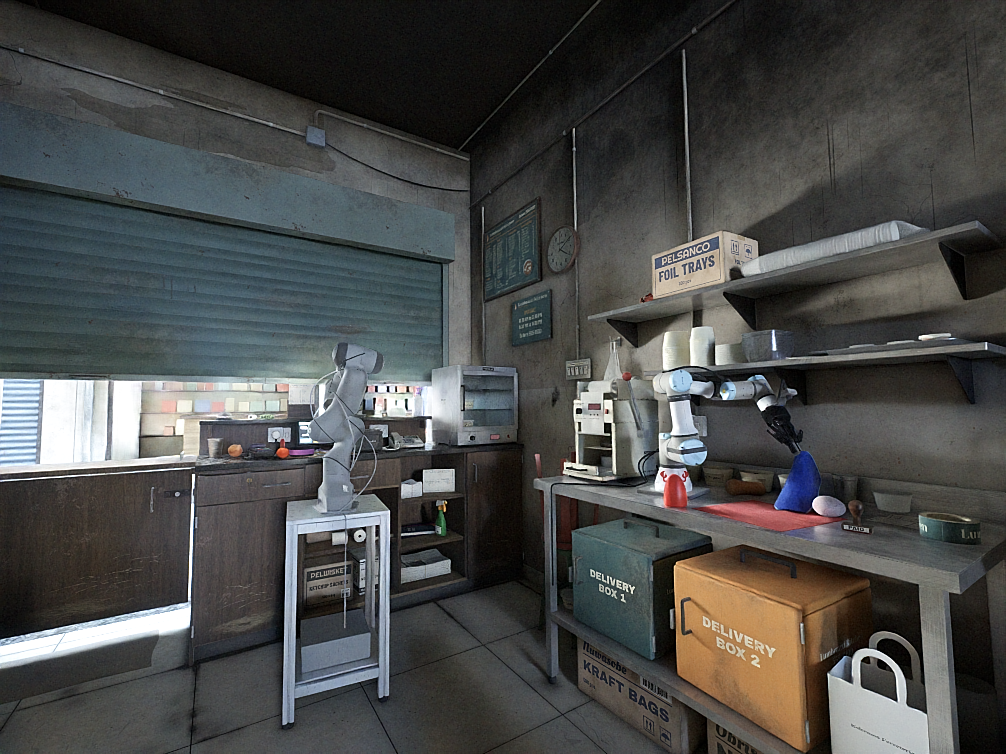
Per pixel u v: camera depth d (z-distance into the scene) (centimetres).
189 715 172.5
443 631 235.2
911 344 120.8
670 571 161.8
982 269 126.3
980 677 124.6
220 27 259.0
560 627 238.4
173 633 235.6
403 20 255.4
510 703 177.8
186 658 211.9
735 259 167.5
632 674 164.8
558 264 280.7
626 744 155.8
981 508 124.3
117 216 256.3
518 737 159.6
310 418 276.3
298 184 295.0
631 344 232.6
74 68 252.2
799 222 166.6
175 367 263.6
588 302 260.5
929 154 136.4
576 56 275.0
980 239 116.3
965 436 128.3
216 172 270.2
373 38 267.7
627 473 191.9
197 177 264.8
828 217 158.6
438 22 256.9
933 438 134.0
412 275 351.2
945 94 133.7
